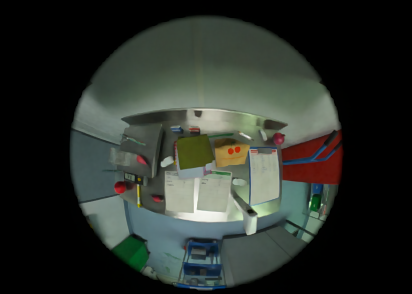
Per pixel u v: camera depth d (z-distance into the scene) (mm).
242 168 355
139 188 324
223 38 67
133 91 187
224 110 314
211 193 333
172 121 404
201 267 408
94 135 484
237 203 272
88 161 403
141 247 629
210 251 768
